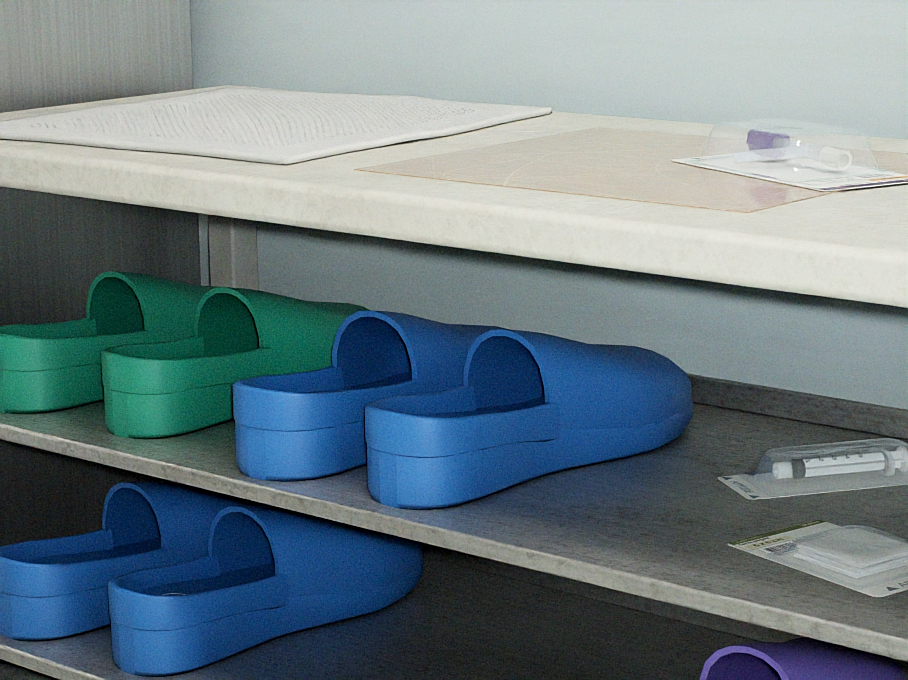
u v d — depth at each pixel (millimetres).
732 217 1158
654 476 1400
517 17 1682
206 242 1946
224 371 1534
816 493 1358
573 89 1659
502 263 1733
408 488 1334
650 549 1256
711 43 1574
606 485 1382
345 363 1514
